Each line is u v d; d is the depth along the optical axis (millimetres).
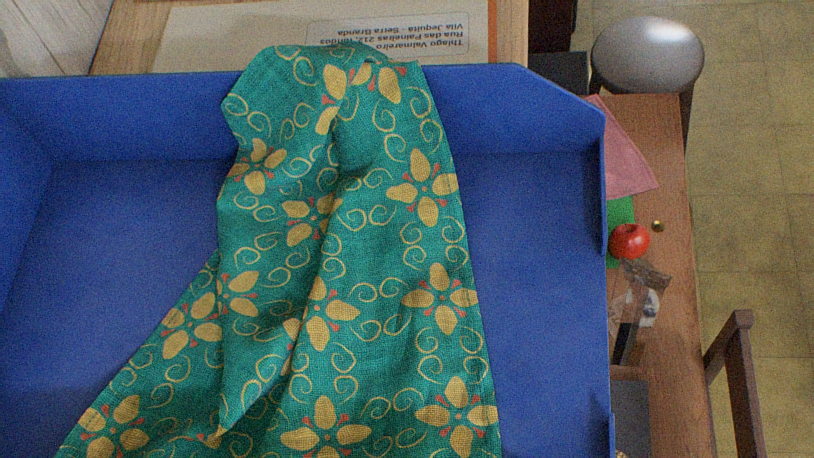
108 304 374
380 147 372
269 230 380
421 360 336
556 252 364
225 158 407
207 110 373
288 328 339
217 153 403
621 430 1052
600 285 355
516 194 381
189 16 457
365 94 350
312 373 334
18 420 351
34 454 343
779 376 1899
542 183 382
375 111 358
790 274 2017
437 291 353
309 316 339
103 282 380
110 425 341
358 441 328
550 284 357
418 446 315
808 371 1898
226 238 372
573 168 384
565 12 1425
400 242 362
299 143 360
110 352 362
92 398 353
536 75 343
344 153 376
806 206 2101
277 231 379
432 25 437
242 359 329
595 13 2481
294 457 324
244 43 443
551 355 342
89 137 396
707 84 2315
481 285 360
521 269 362
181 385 350
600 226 362
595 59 1776
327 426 331
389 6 446
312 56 341
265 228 380
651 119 1305
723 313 1985
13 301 380
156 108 374
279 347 333
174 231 389
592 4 2500
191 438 324
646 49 1780
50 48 415
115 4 473
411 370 336
